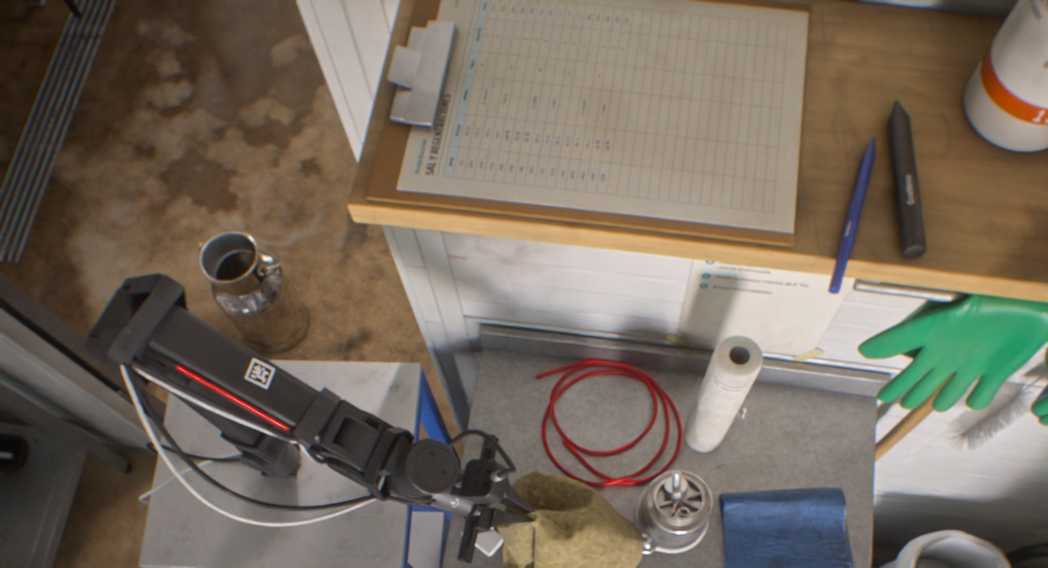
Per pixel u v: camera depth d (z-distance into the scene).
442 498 0.837
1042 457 1.288
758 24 0.544
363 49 0.654
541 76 0.534
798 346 1.045
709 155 0.516
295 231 2.197
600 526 0.936
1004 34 0.475
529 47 0.540
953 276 0.499
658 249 0.516
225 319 2.127
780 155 0.516
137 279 0.685
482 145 0.519
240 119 2.296
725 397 0.917
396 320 2.123
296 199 2.224
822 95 0.533
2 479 1.781
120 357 0.641
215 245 1.846
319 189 2.232
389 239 0.927
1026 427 1.188
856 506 1.085
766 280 0.907
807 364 1.085
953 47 0.543
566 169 0.514
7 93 2.329
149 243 2.191
